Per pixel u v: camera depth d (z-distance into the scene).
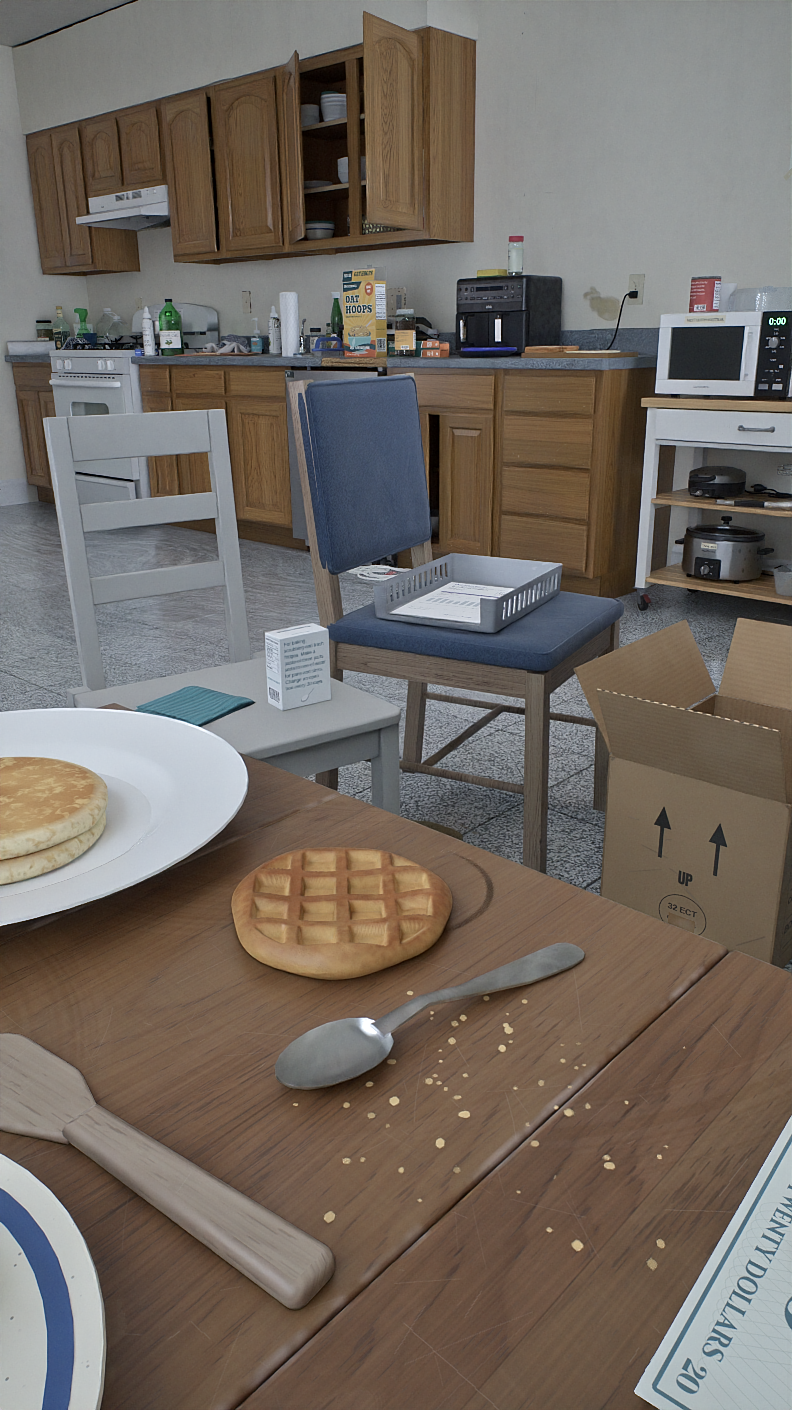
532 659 1.766
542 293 4.193
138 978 0.421
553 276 4.240
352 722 1.522
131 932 0.454
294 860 0.480
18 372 6.384
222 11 4.826
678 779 1.655
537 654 1.763
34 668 3.292
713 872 1.658
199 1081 0.362
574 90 4.087
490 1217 0.305
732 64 3.662
